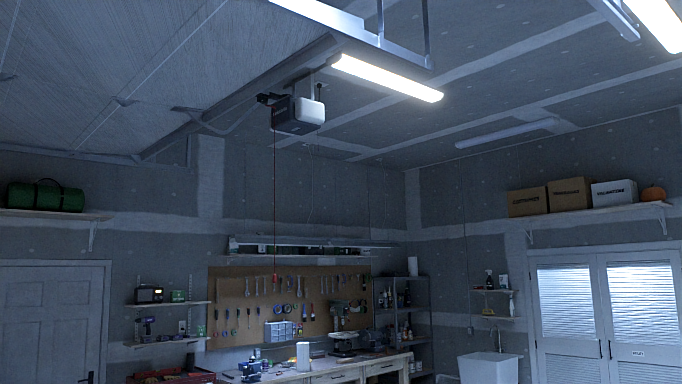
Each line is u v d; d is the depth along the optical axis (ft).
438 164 22.038
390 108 14.456
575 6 8.992
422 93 12.763
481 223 19.962
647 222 15.175
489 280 18.784
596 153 16.625
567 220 17.189
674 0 8.811
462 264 20.487
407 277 20.684
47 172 13.137
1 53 6.731
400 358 18.556
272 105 11.469
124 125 10.246
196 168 16.226
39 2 5.537
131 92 8.333
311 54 7.094
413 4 8.836
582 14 9.283
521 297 18.260
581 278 16.679
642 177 15.416
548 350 17.234
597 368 15.890
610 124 16.350
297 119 10.833
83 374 13.053
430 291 21.669
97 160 12.511
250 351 16.550
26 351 12.220
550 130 17.140
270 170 18.299
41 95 8.355
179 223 15.523
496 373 16.683
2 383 11.778
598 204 15.297
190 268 15.543
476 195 20.287
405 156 20.505
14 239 12.370
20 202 11.771
